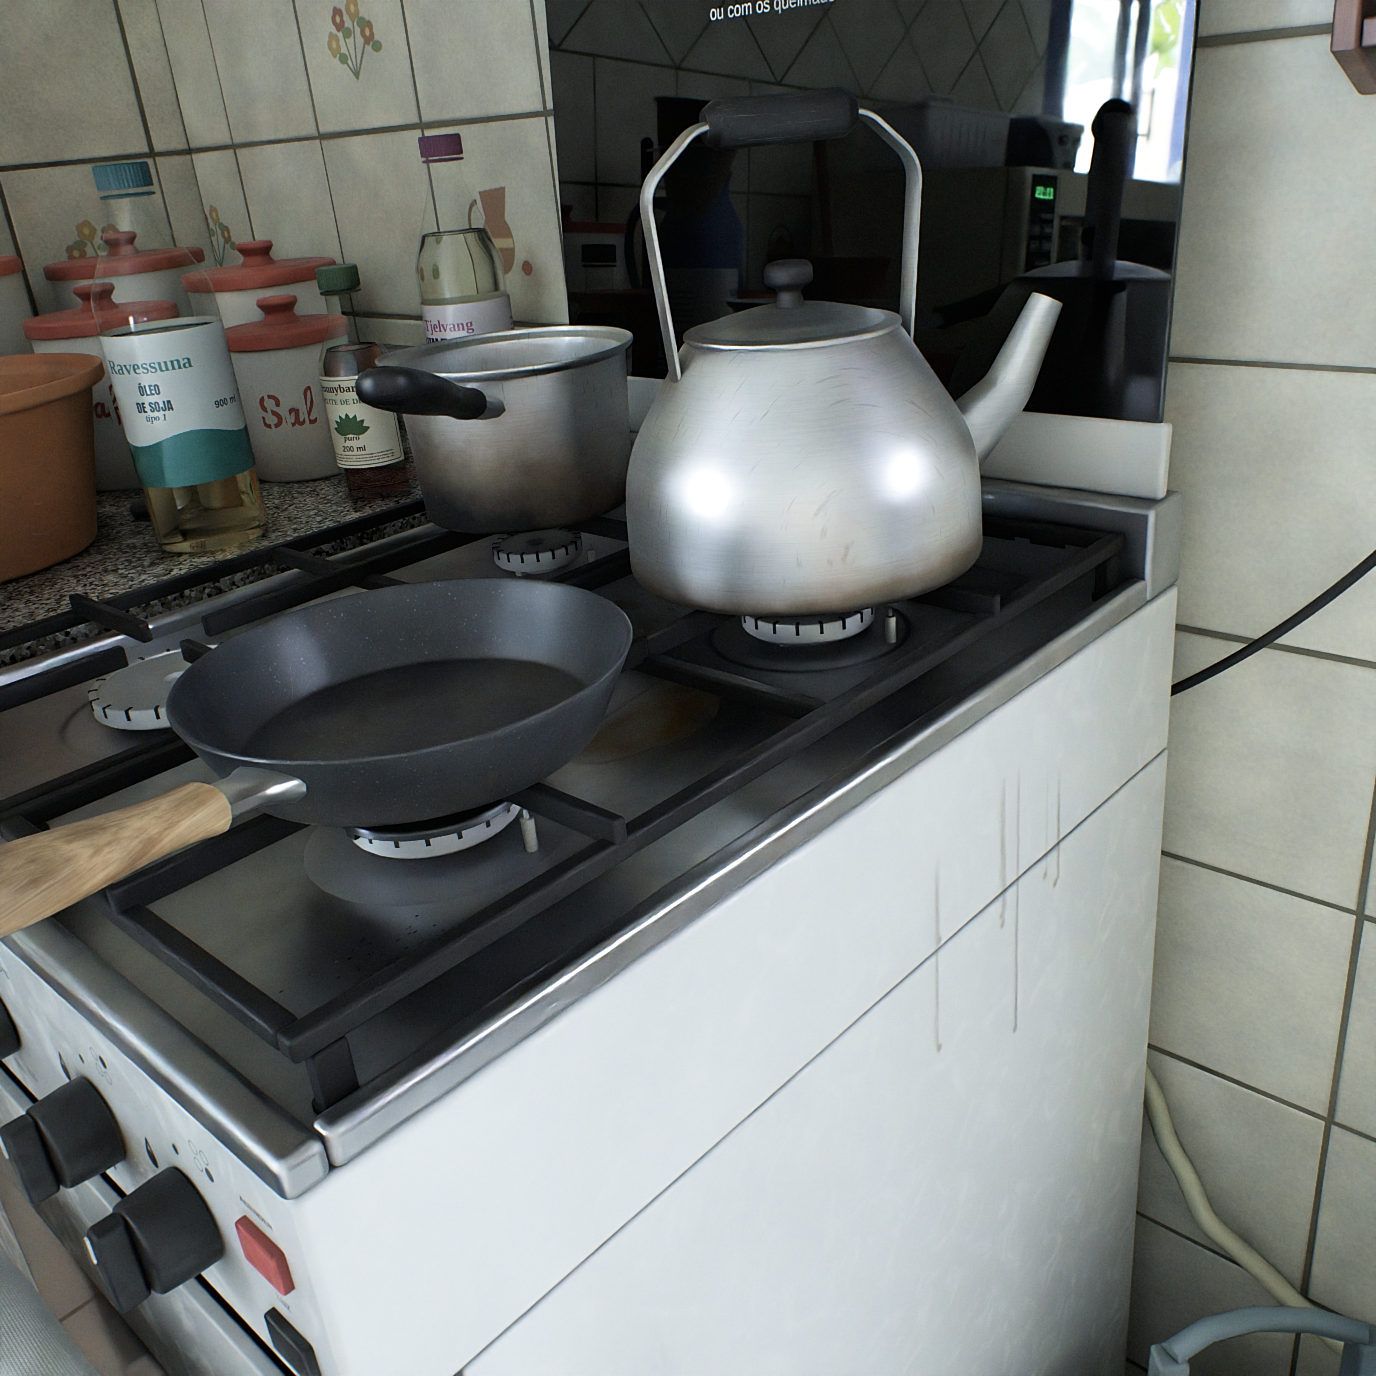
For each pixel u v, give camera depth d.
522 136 1.018
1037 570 0.743
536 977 0.419
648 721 0.614
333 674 0.568
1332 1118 0.837
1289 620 0.710
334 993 0.439
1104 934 0.760
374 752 0.501
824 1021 0.546
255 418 1.038
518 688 0.545
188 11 1.274
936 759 0.568
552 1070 0.425
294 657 0.558
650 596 0.773
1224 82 0.658
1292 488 0.708
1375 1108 0.811
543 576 0.824
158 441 0.851
